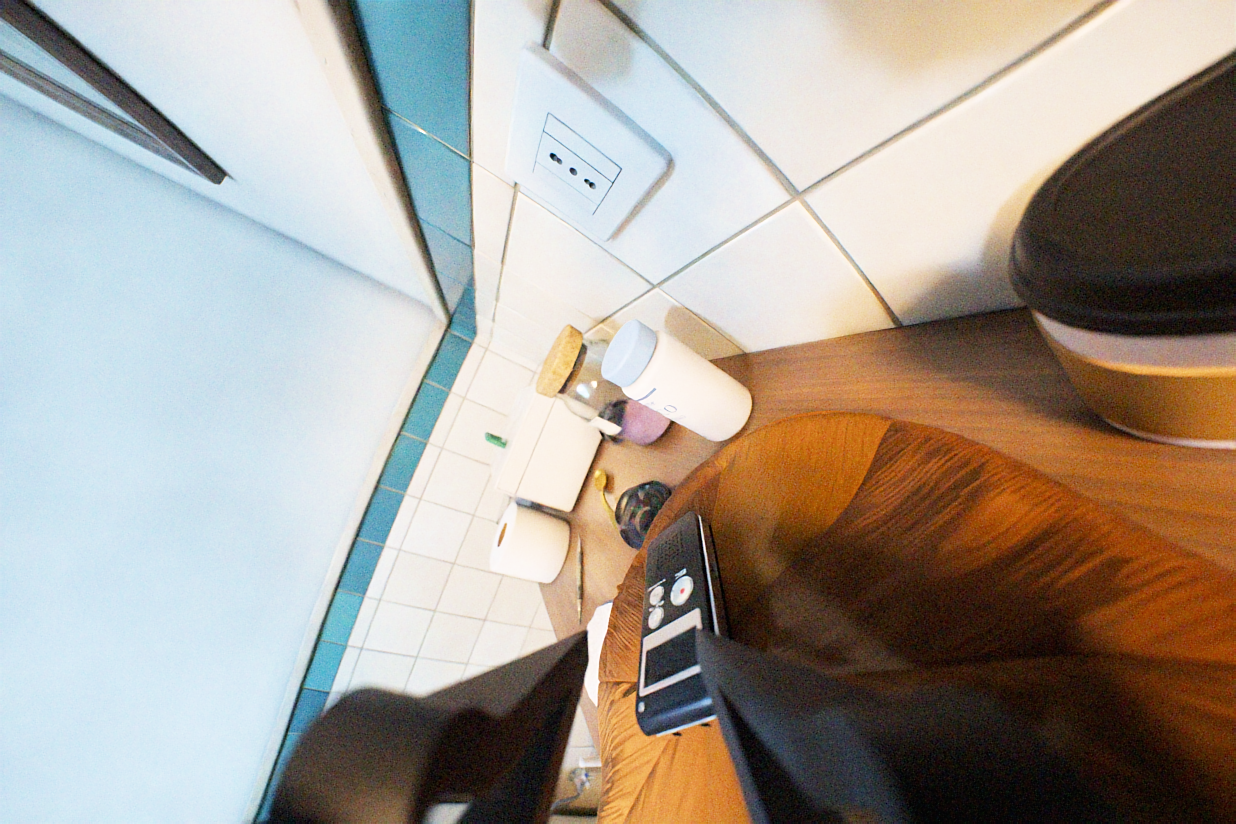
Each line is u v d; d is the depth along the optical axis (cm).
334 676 65.1
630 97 12.4
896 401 16.6
